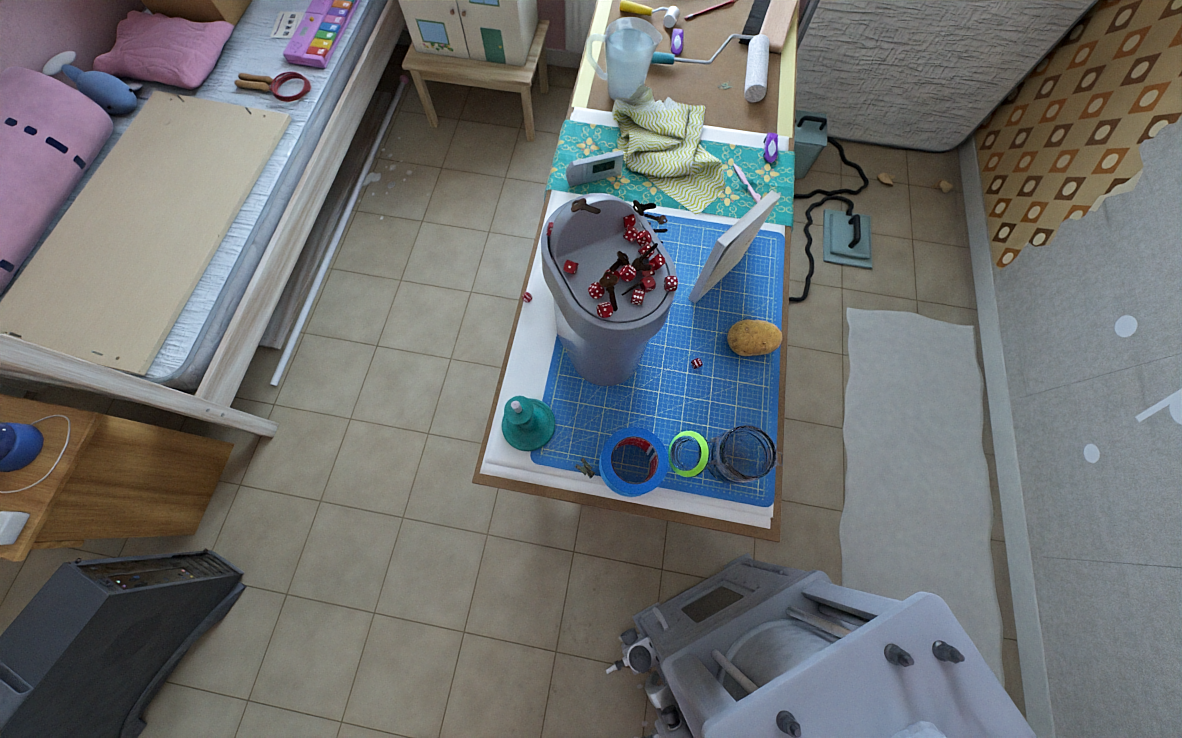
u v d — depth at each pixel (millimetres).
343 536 1540
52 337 1307
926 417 1679
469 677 1404
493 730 1359
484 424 1671
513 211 1989
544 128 2149
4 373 1356
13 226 1338
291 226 1569
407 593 1482
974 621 1457
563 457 839
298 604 1471
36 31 1568
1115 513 1243
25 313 1333
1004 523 1552
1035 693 1358
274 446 1642
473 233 1950
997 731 664
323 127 1690
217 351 1381
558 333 894
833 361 1757
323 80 1680
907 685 683
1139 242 1302
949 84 1818
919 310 1831
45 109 1388
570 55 2222
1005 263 1744
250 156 1531
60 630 1029
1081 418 1373
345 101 1732
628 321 604
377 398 1703
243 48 1739
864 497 1585
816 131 1890
